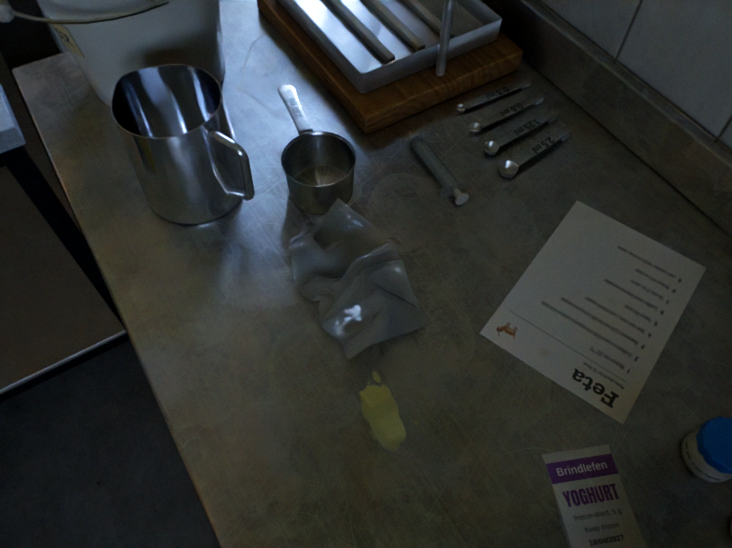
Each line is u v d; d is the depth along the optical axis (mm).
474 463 500
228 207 637
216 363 547
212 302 582
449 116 730
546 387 538
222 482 489
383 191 663
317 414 522
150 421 1433
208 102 621
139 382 1487
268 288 592
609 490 485
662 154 663
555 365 549
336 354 554
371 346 558
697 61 606
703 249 624
